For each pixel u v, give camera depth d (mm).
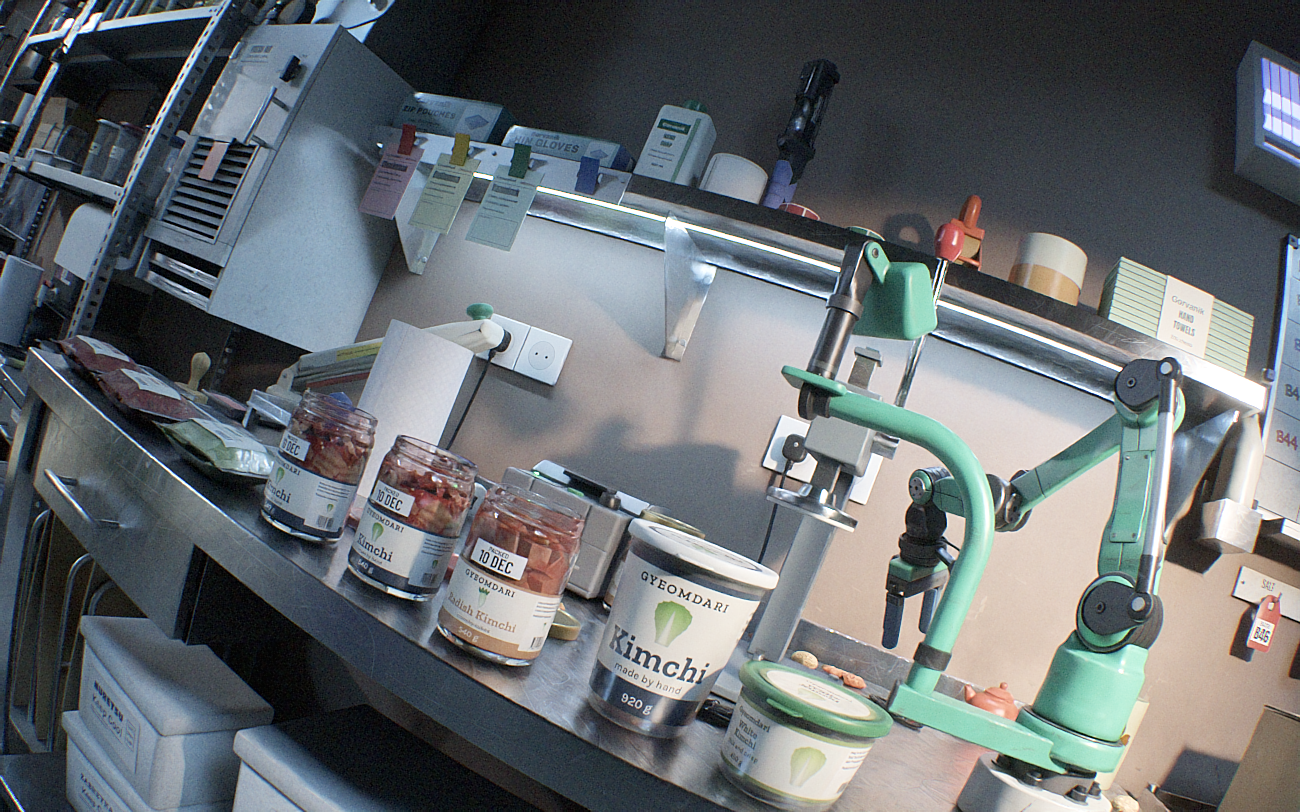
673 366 1275
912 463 1123
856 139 1239
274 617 800
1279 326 921
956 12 1215
